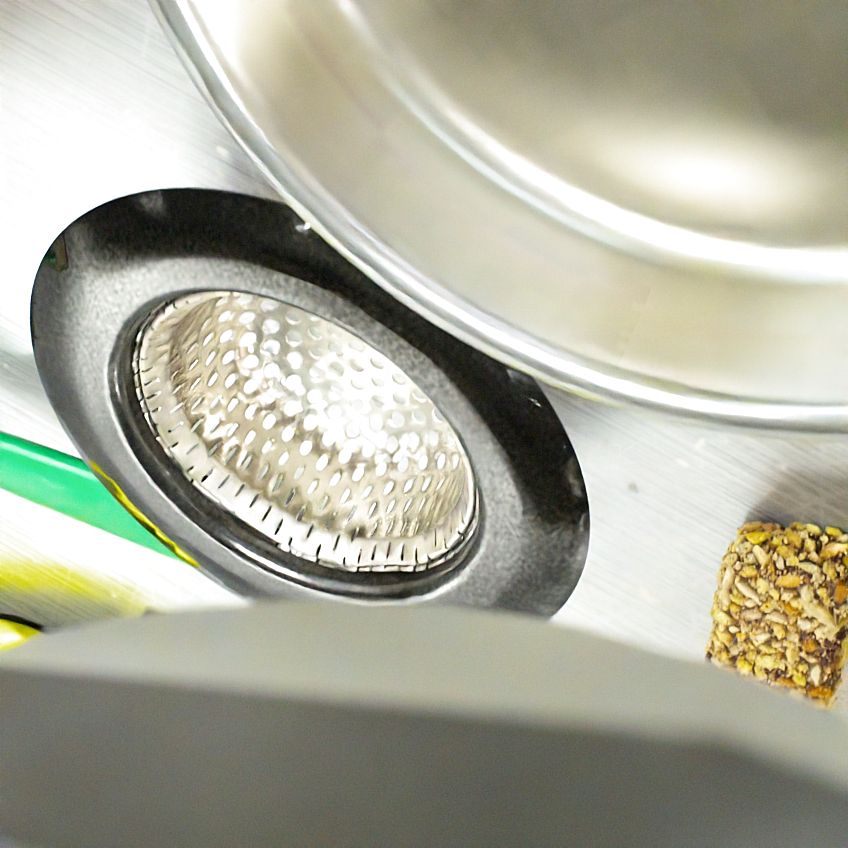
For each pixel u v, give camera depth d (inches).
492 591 11.07
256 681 2.27
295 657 2.34
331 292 9.65
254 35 8.03
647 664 2.53
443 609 2.66
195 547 12.29
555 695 2.30
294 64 8.20
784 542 11.17
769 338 8.17
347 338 11.92
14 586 16.92
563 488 10.10
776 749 2.31
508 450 9.98
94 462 12.16
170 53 10.73
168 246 10.00
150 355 11.21
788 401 7.89
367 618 2.56
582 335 8.35
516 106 8.46
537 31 8.08
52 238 12.62
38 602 16.94
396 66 8.50
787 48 7.56
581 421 11.52
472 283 8.41
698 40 7.73
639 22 7.80
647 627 12.85
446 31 8.32
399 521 11.84
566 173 8.60
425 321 9.53
